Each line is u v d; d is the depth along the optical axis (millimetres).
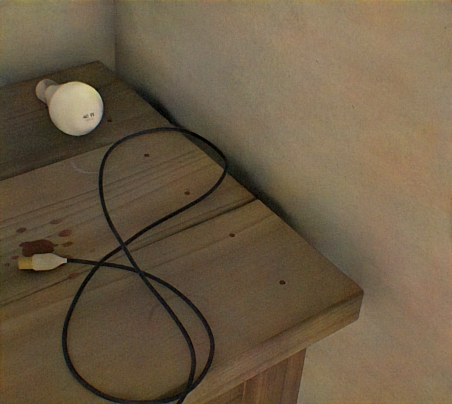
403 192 768
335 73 789
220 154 966
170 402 708
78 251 824
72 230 847
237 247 842
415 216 766
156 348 736
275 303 787
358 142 795
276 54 851
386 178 780
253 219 877
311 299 794
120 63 1127
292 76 842
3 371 709
